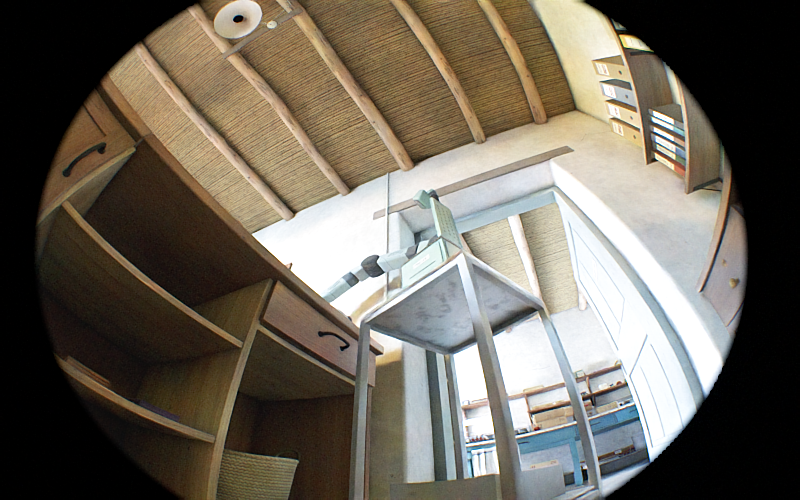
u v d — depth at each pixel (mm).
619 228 1181
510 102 2177
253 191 2815
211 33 1549
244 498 493
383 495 734
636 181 1255
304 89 2116
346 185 2720
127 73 1708
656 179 1189
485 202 2018
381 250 1811
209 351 657
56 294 534
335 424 944
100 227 676
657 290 972
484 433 3352
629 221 1117
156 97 1986
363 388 769
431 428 1090
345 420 943
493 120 2308
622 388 2950
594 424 2318
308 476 799
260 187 2669
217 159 2537
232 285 851
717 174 855
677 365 783
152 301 513
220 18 1092
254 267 794
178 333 602
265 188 2698
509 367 4044
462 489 416
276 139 2437
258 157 2558
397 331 1020
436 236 1258
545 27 1606
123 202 620
